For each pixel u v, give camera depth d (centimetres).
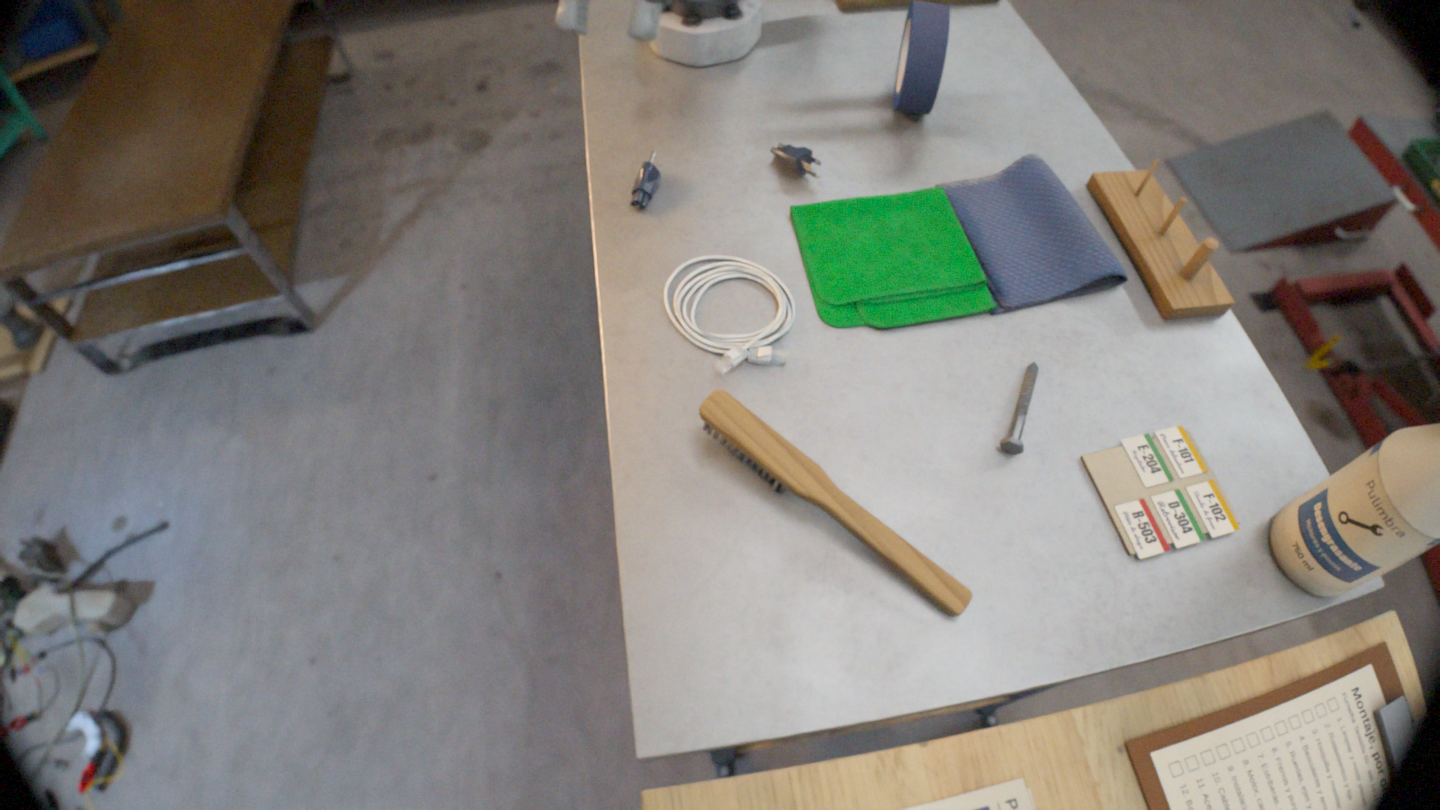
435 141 210.7
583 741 120.0
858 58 83.9
